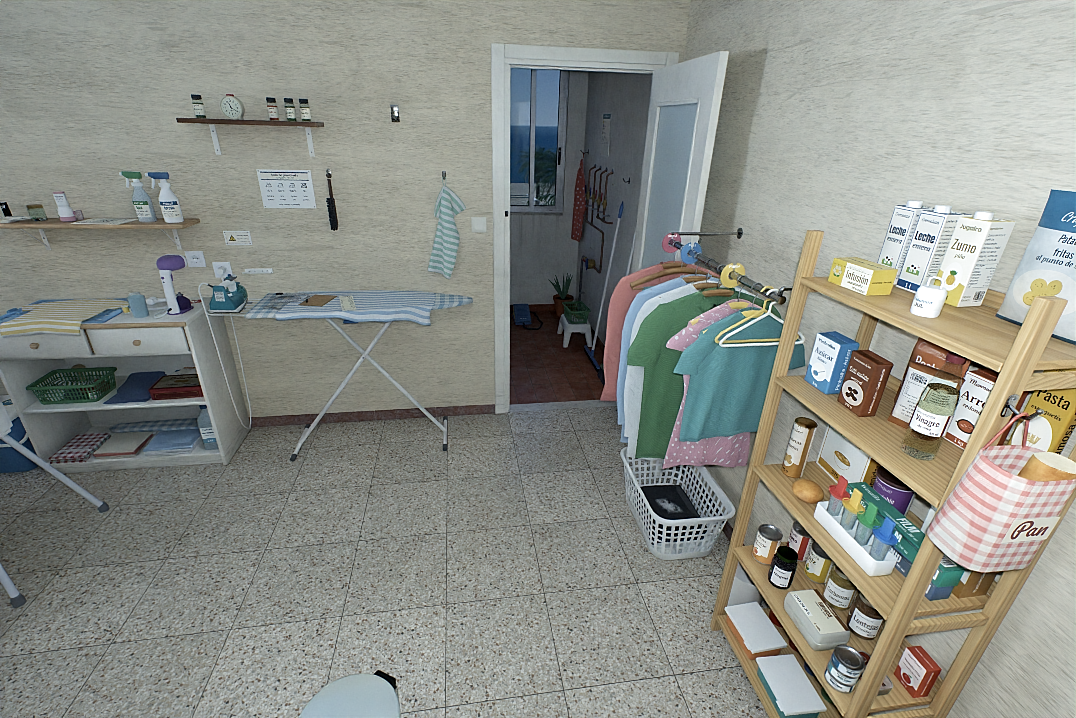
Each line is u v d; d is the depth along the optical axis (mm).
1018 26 1122
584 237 4859
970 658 1224
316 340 3025
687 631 1968
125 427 2961
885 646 1156
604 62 2628
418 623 1971
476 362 3243
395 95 2558
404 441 3088
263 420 3179
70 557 2232
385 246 2858
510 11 2483
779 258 1958
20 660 1814
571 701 1719
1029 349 845
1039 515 853
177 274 2757
